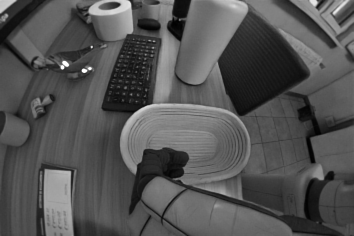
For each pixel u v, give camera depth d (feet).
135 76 1.055
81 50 0.858
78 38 1.173
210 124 0.964
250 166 3.572
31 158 0.649
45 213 0.523
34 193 0.566
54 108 0.840
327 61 2.879
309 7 1.638
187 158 0.357
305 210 0.772
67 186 0.647
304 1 1.557
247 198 1.759
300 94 5.424
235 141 0.888
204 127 0.990
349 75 3.133
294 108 5.235
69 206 0.599
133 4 1.582
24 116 0.735
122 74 1.028
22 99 0.775
